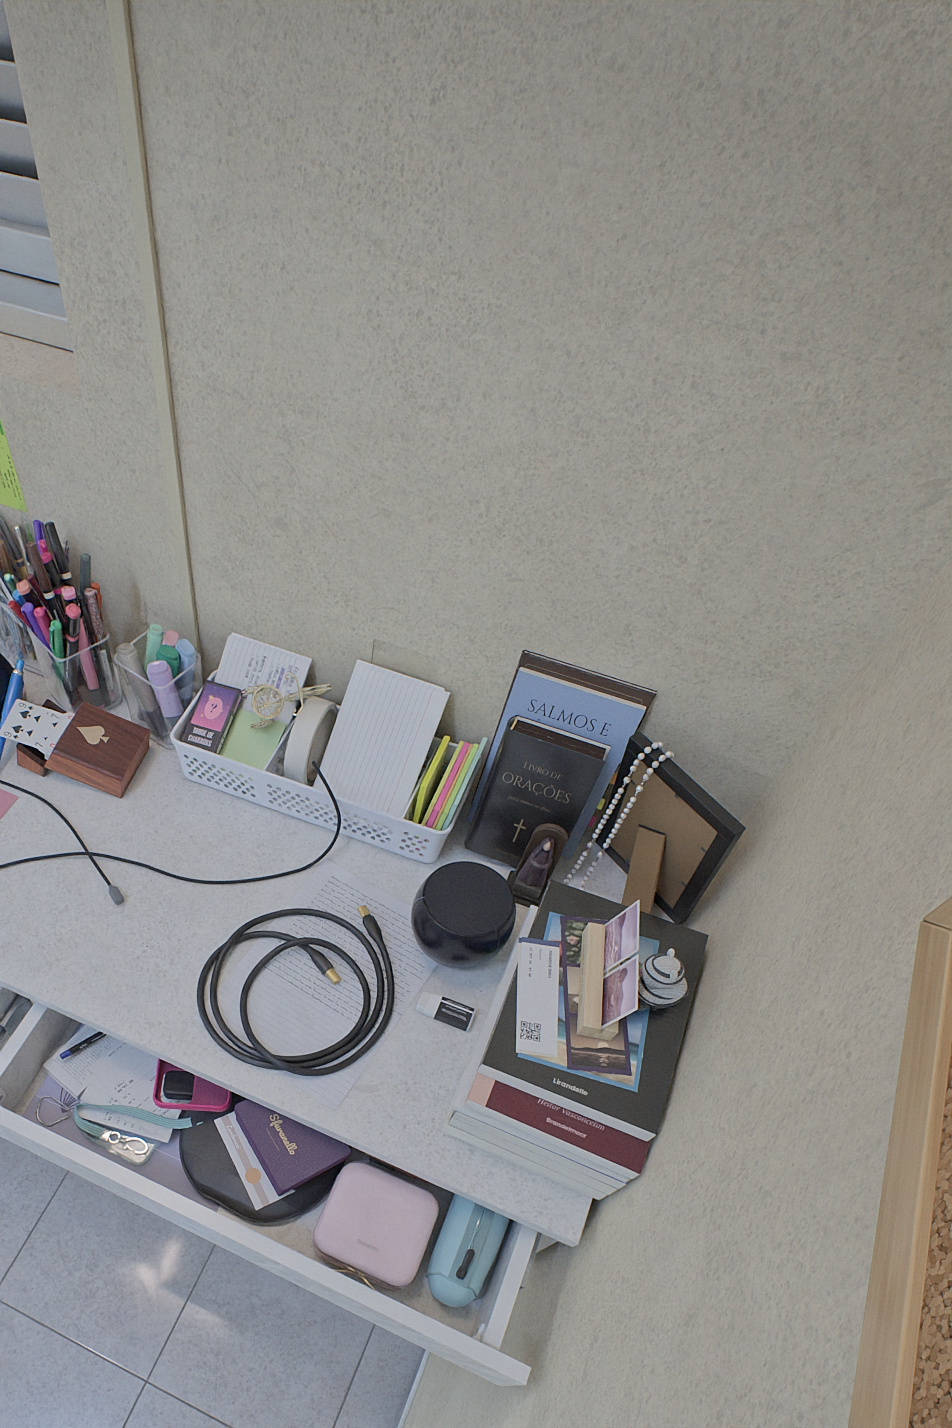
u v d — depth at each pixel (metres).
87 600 0.827
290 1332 1.353
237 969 0.795
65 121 0.557
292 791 0.838
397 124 0.484
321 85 0.485
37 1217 1.438
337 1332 1.353
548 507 0.626
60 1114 0.831
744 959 0.606
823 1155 0.380
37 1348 1.342
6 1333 1.352
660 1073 0.637
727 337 0.498
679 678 0.695
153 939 0.811
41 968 0.796
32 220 0.734
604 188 0.468
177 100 0.521
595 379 0.545
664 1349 0.460
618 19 0.415
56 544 0.842
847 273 0.453
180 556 0.813
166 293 0.620
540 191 0.481
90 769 0.864
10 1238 1.422
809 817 0.597
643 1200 0.601
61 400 0.735
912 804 0.442
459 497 0.650
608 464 0.584
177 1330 1.354
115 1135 0.821
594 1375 0.549
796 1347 0.337
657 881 0.806
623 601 0.661
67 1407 1.302
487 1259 0.723
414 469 0.647
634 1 0.408
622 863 0.842
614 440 0.570
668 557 0.618
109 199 0.584
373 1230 0.726
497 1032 0.653
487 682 0.784
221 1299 1.376
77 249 0.622
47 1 0.508
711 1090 0.559
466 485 0.640
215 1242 0.774
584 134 0.454
